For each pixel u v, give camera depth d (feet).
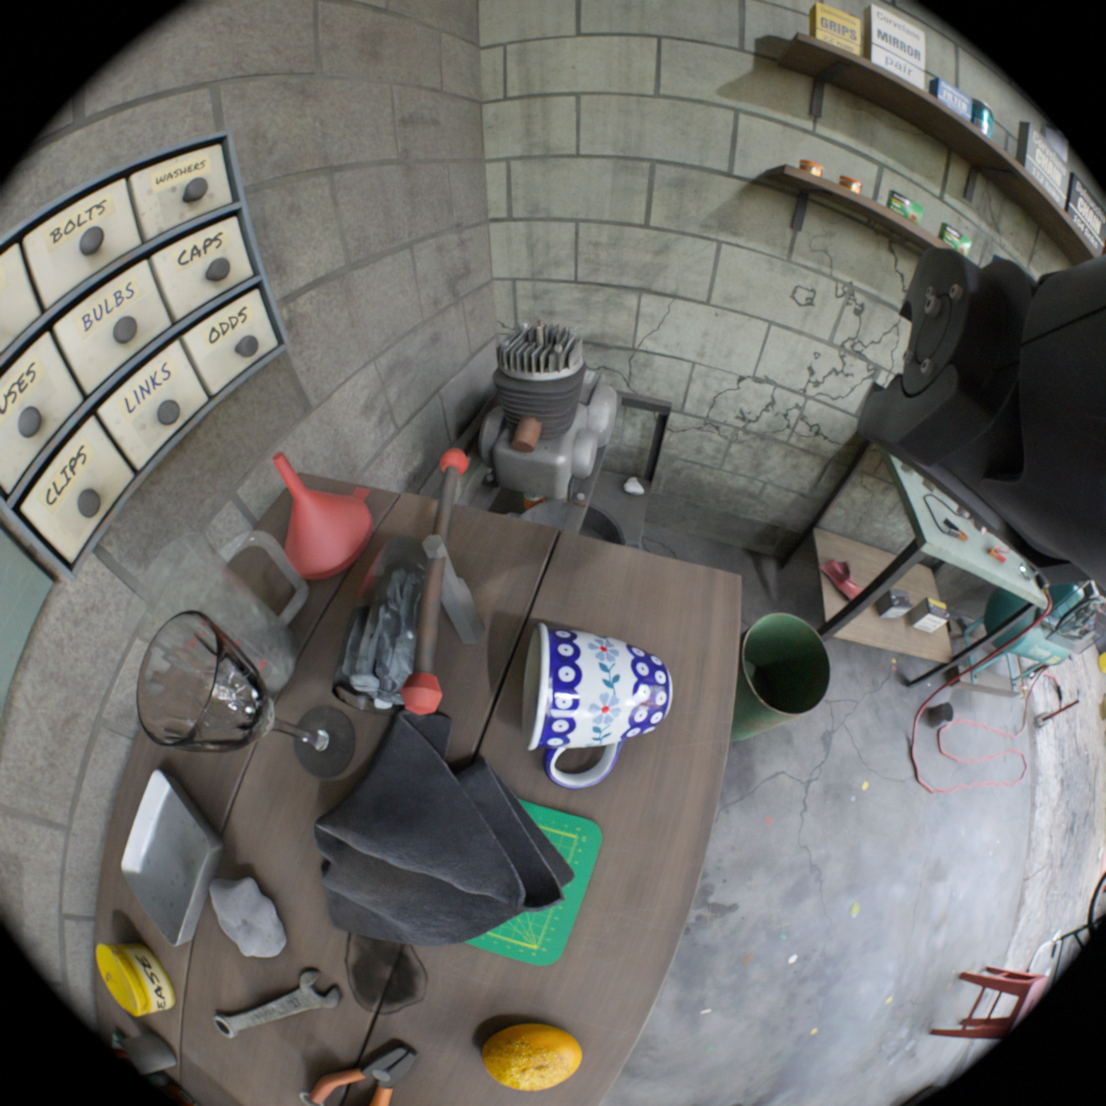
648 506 4.732
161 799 0.630
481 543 1.295
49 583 0.427
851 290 1.902
